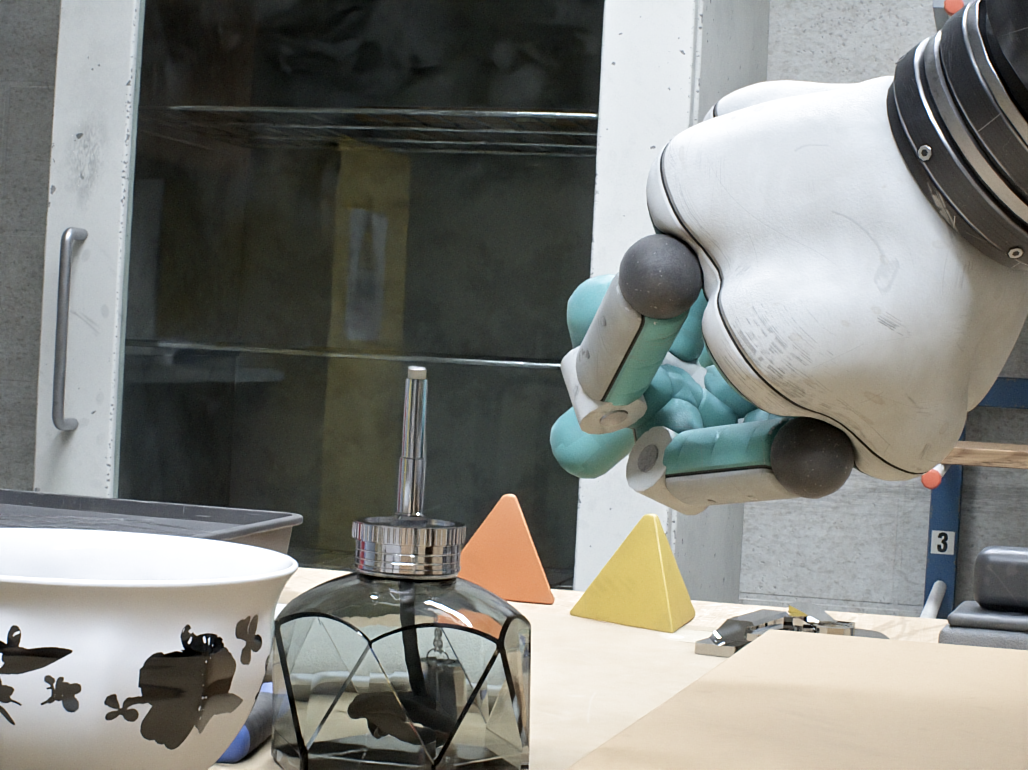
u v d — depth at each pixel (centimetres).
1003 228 43.4
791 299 44.2
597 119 226.0
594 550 219.7
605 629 89.2
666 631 89.2
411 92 282.0
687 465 49.0
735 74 244.7
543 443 277.9
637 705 70.6
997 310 45.3
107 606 41.7
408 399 57.3
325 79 285.1
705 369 53.2
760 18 263.9
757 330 44.3
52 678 41.7
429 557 56.3
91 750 42.4
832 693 64.7
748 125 45.8
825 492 46.3
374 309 283.6
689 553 230.7
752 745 55.5
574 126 241.1
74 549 50.6
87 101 233.8
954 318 44.4
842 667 70.2
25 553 50.1
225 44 277.6
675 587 91.8
